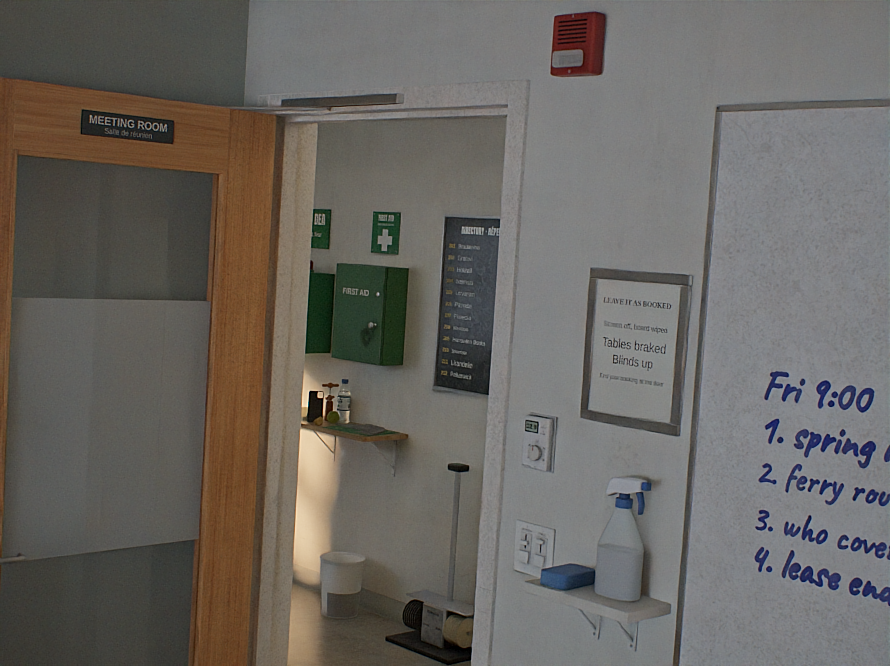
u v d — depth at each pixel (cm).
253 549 383.2
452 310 621.5
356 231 672.1
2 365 320.0
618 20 284.4
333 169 685.1
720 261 264.3
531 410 302.8
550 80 298.4
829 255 247.1
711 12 267.3
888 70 240.0
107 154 333.8
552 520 298.4
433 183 631.4
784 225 253.9
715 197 265.0
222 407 364.8
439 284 626.3
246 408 370.3
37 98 319.7
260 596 384.5
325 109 350.3
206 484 363.8
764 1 258.5
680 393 271.8
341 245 680.7
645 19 279.2
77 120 327.3
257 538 383.8
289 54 367.2
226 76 377.9
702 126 269.0
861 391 242.4
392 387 652.8
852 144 243.6
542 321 300.3
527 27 303.3
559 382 296.7
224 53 376.8
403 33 333.6
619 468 284.6
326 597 648.0
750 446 259.5
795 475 252.3
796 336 252.1
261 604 385.0
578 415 292.8
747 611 260.1
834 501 246.4
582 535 292.1
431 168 632.3
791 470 253.0
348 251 676.7
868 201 241.4
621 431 284.2
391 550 653.8
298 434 390.2
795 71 253.7
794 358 252.4
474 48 315.6
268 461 381.8
